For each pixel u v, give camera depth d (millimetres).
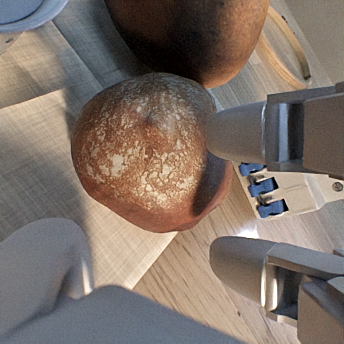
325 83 556
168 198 128
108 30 204
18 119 139
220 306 180
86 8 197
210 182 137
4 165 127
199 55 161
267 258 96
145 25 154
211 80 182
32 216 128
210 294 178
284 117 89
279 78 395
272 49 385
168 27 150
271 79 374
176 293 162
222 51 162
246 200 239
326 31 1592
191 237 185
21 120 140
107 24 205
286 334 211
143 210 132
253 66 351
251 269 101
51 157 143
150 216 134
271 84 368
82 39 185
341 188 182
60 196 139
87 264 51
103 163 123
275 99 86
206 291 177
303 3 1607
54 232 55
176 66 169
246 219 230
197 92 139
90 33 191
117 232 151
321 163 69
